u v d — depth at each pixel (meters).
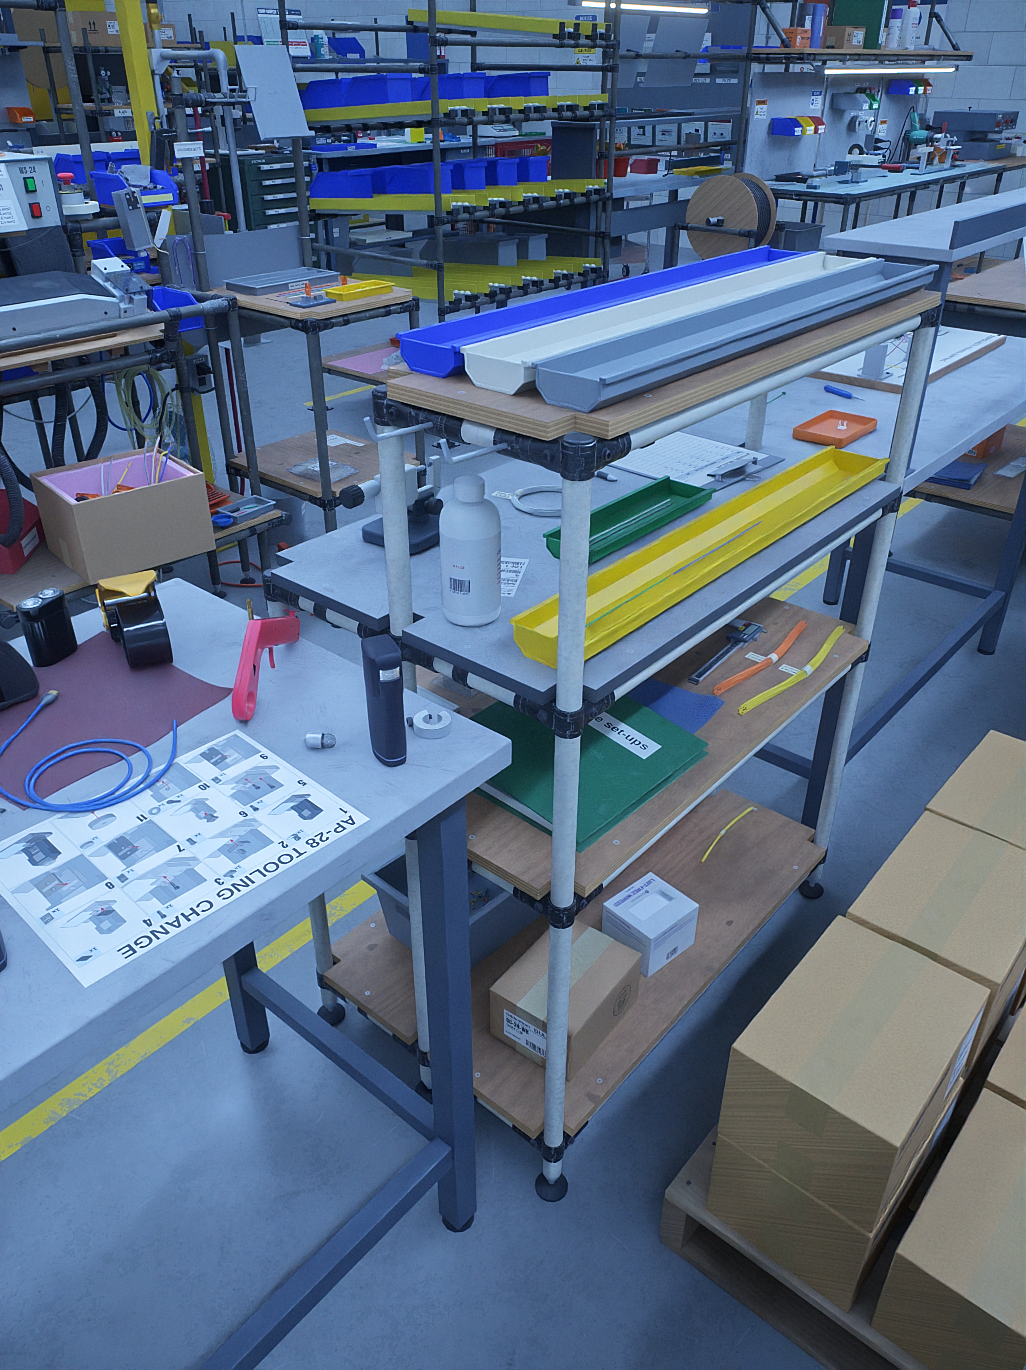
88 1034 0.758
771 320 1.142
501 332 1.088
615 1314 1.391
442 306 4.191
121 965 0.798
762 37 8.121
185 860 0.903
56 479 2.489
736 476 1.640
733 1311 1.394
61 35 2.613
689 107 8.712
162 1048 1.762
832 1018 1.259
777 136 5.407
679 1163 1.581
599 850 1.296
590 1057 1.586
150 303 2.594
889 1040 1.231
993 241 1.665
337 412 4.927
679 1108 1.664
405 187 4.448
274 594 1.362
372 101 4.100
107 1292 1.414
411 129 7.832
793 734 2.587
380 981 1.716
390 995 1.690
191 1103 1.669
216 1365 1.151
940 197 7.383
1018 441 3.731
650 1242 1.475
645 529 1.416
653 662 1.174
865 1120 1.138
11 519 2.344
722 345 1.081
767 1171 1.269
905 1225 1.498
